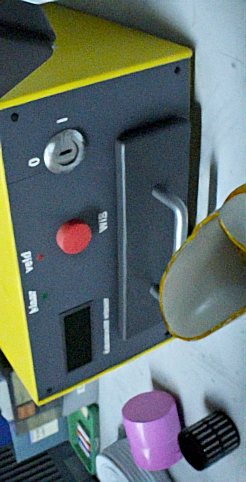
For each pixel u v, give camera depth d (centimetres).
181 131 40.0
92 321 47.1
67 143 37.9
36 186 38.6
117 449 71.6
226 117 38.9
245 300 24.5
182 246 25.8
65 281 43.7
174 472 65.3
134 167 39.6
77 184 40.0
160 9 42.0
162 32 42.8
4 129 35.6
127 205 40.9
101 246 43.7
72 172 39.3
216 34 37.0
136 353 52.2
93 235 42.8
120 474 68.0
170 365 58.7
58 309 44.8
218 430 48.6
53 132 37.2
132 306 46.4
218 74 38.2
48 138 37.3
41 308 43.9
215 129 40.6
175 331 25.7
